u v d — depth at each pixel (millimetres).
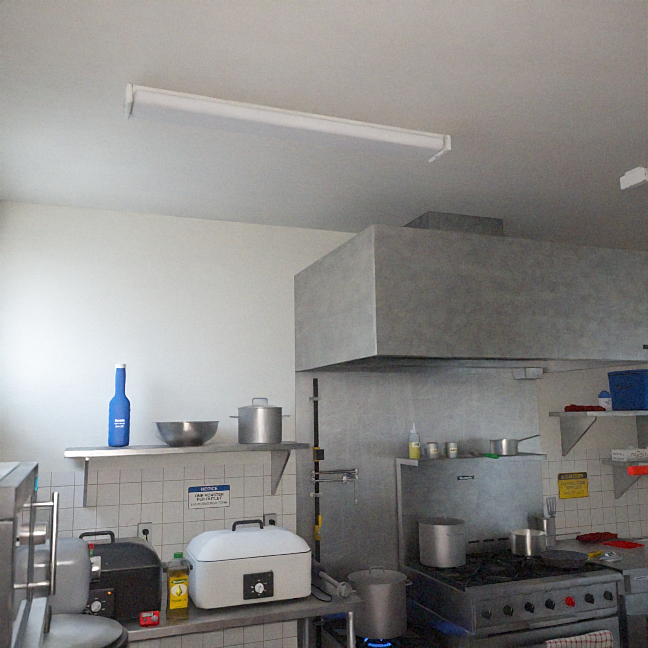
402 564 3794
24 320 3290
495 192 3321
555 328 3096
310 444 3745
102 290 3446
